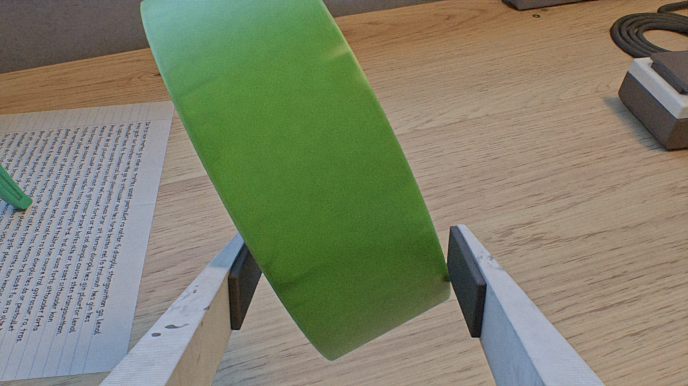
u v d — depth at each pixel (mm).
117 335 302
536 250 344
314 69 99
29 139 434
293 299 106
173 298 321
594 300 315
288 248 101
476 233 355
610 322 304
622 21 560
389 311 121
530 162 406
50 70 513
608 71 498
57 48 547
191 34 105
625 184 387
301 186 99
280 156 98
